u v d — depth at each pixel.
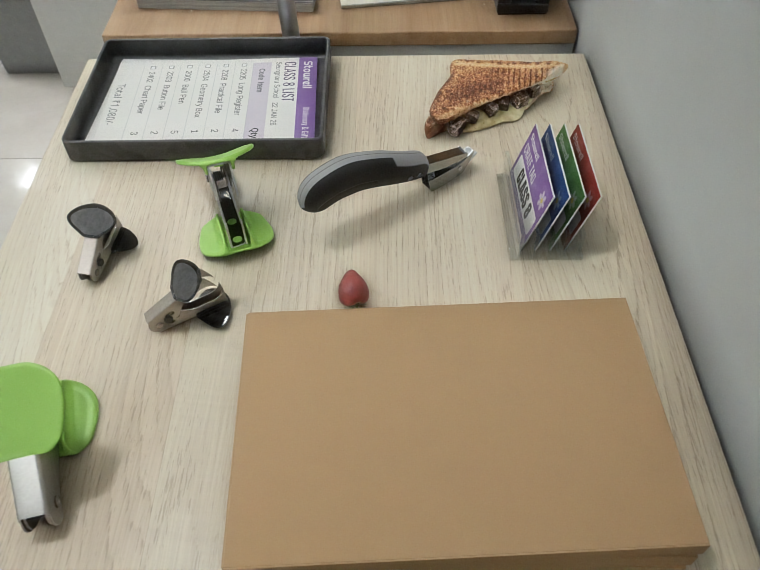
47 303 0.556
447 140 0.684
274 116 0.696
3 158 2.064
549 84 0.725
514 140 0.684
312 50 0.770
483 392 0.457
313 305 0.553
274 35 0.813
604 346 0.480
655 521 0.401
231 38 0.759
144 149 0.654
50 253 0.591
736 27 0.456
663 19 0.574
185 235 0.603
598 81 0.747
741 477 0.457
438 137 0.687
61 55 2.088
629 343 0.481
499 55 0.779
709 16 0.494
